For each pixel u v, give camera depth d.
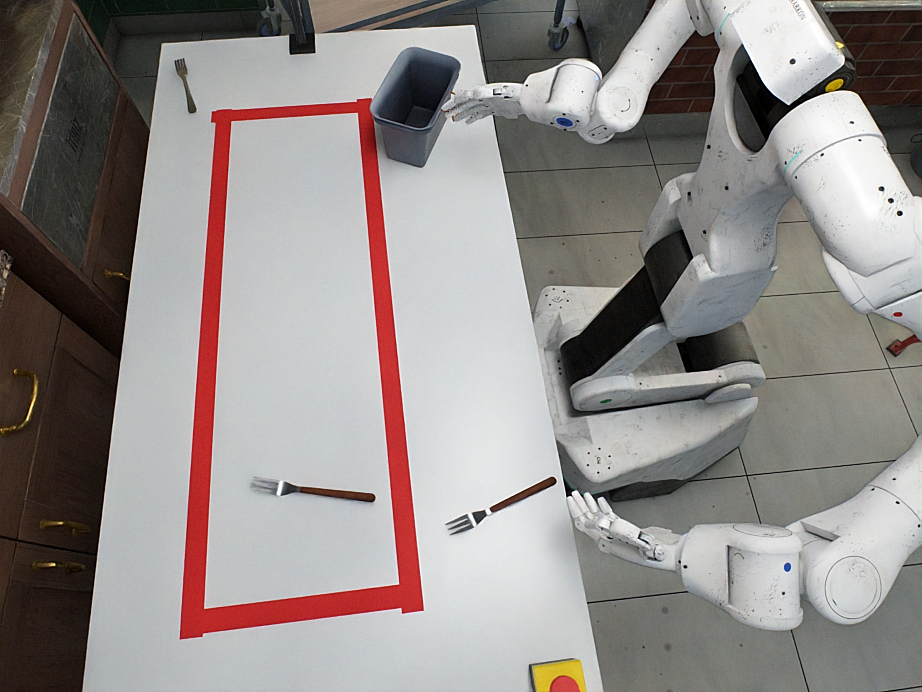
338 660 0.879
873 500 0.665
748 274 0.938
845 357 2.010
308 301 1.131
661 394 1.471
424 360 1.088
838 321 2.069
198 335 1.094
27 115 1.065
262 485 0.967
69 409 1.248
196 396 1.044
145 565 0.925
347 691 0.862
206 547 0.939
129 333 1.091
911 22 1.955
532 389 1.071
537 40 2.619
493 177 1.272
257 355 1.081
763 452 1.860
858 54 2.060
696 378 1.456
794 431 1.893
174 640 0.882
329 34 1.442
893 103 2.296
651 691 1.572
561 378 1.621
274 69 1.386
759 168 0.732
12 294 1.082
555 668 0.837
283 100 1.346
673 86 2.119
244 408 1.038
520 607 0.918
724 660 1.609
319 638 0.891
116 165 1.389
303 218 1.211
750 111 0.743
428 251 1.187
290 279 1.150
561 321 1.608
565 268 2.122
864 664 1.614
